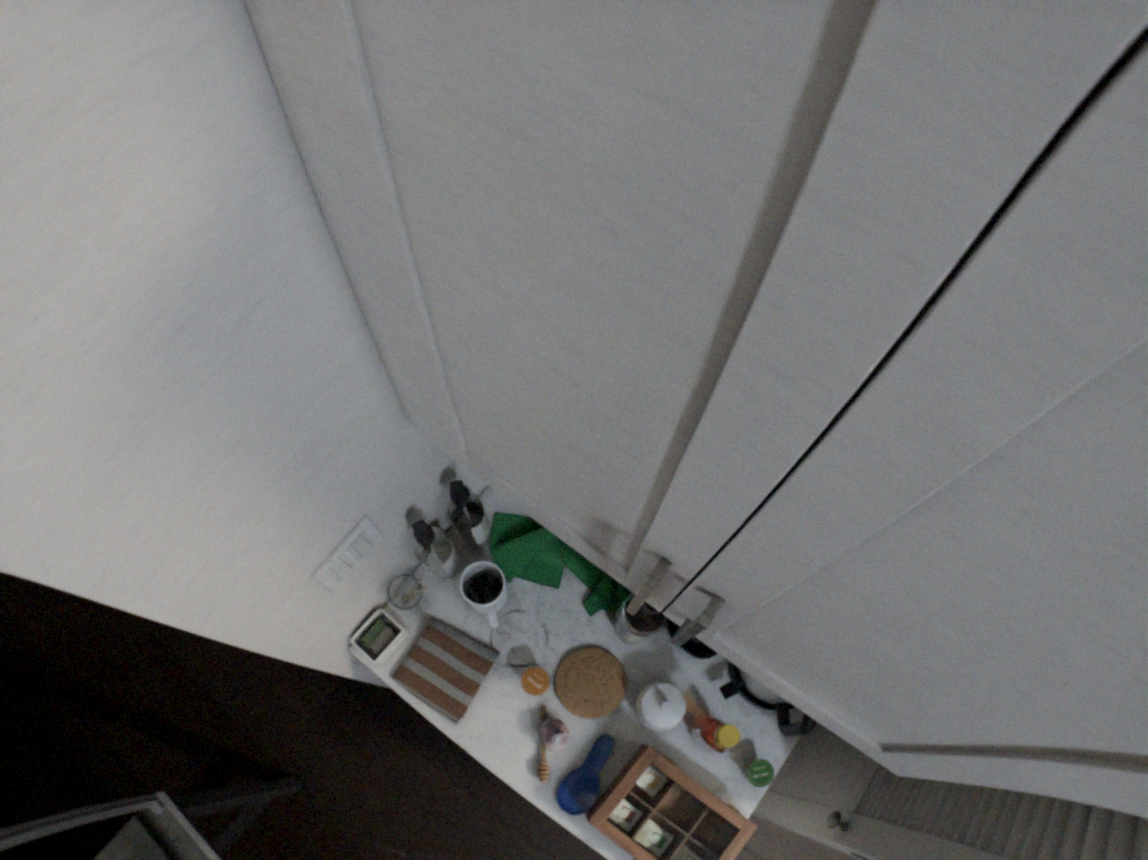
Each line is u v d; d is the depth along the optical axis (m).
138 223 0.375
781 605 0.527
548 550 1.256
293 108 0.408
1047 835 0.610
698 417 0.388
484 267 0.419
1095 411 0.198
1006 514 0.267
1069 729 0.364
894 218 0.196
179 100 0.349
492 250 0.396
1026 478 0.244
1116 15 0.119
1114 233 0.149
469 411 0.675
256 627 0.828
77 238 0.342
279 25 0.338
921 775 0.624
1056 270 0.169
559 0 0.220
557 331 0.422
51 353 0.367
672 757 1.108
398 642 1.167
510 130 0.298
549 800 1.072
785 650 0.608
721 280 0.286
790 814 1.254
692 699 1.156
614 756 1.109
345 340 0.655
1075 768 0.385
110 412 0.437
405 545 1.140
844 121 0.182
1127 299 0.159
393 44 0.299
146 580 0.574
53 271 0.339
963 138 0.161
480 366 0.557
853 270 0.224
